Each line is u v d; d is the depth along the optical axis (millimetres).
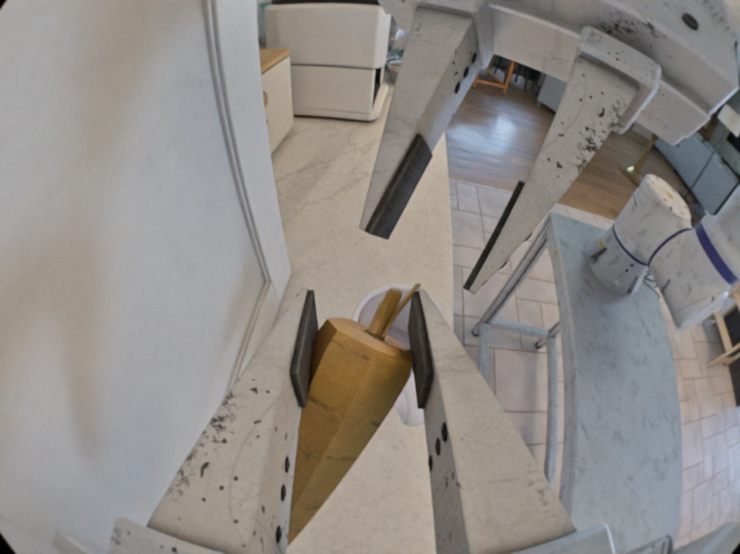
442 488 54
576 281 681
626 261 615
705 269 366
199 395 222
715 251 338
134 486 125
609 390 511
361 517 265
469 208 1968
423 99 80
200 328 221
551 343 1266
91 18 58
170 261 172
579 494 385
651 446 423
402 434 326
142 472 136
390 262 472
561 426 1158
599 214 2140
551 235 812
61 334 87
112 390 120
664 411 469
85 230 98
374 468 300
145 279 149
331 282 442
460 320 1470
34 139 58
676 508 312
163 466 162
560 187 67
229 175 230
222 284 251
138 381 144
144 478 137
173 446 178
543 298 1585
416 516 268
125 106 103
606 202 2272
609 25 53
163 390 171
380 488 286
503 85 3410
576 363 549
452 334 79
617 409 484
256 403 59
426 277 461
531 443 1116
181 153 161
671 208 469
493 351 1383
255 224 286
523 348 1397
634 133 3895
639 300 663
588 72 60
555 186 68
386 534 254
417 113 81
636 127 3907
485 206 1999
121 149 110
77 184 88
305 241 484
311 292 95
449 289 451
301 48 580
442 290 449
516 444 51
